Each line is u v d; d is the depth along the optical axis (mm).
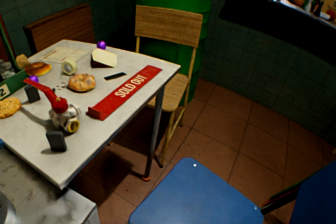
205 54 1564
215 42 1411
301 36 821
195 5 917
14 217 452
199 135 1369
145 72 625
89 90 613
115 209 1164
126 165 1327
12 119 593
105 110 537
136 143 1420
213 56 1520
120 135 1488
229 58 1419
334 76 769
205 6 933
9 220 426
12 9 1123
